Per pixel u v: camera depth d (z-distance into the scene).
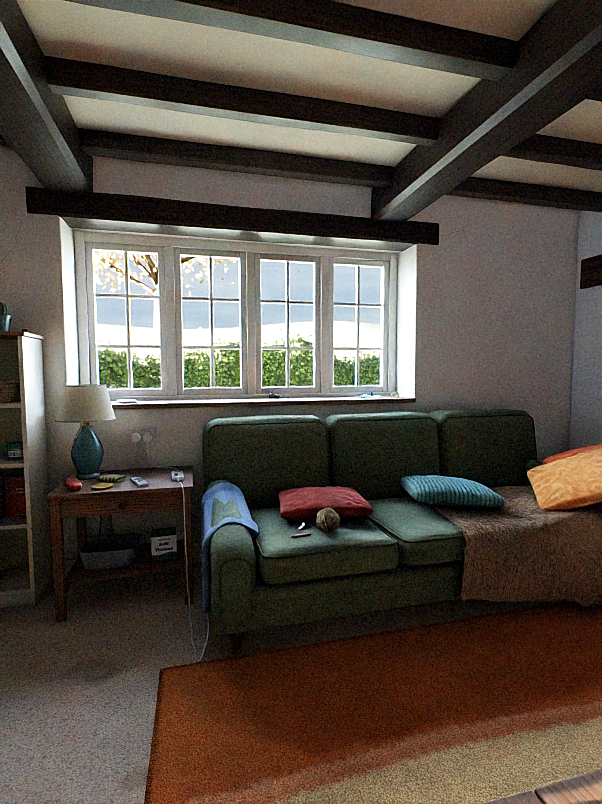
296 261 2.806
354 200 2.584
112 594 2.135
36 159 1.831
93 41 1.453
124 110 1.838
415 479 2.204
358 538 1.716
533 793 0.664
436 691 1.472
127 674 1.570
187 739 1.283
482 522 1.875
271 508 2.175
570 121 1.930
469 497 1.971
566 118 1.907
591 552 1.899
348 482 2.367
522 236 2.889
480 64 1.448
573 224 2.983
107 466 2.345
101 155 2.053
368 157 2.249
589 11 1.180
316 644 1.729
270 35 1.323
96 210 2.234
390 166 2.347
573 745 1.258
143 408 2.348
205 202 2.375
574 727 1.323
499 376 2.921
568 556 1.889
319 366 2.892
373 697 1.445
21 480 2.101
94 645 1.738
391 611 1.976
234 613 1.555
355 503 1.908
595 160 2.120
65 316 2.262
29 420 2.013
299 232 2.508
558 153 2.061
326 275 2.841
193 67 1.579
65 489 1.940
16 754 1.243
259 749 1.249
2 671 1.588
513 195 2.549
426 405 2.799
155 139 2.050
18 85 1.351
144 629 1.844
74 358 2.421
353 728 1.322
